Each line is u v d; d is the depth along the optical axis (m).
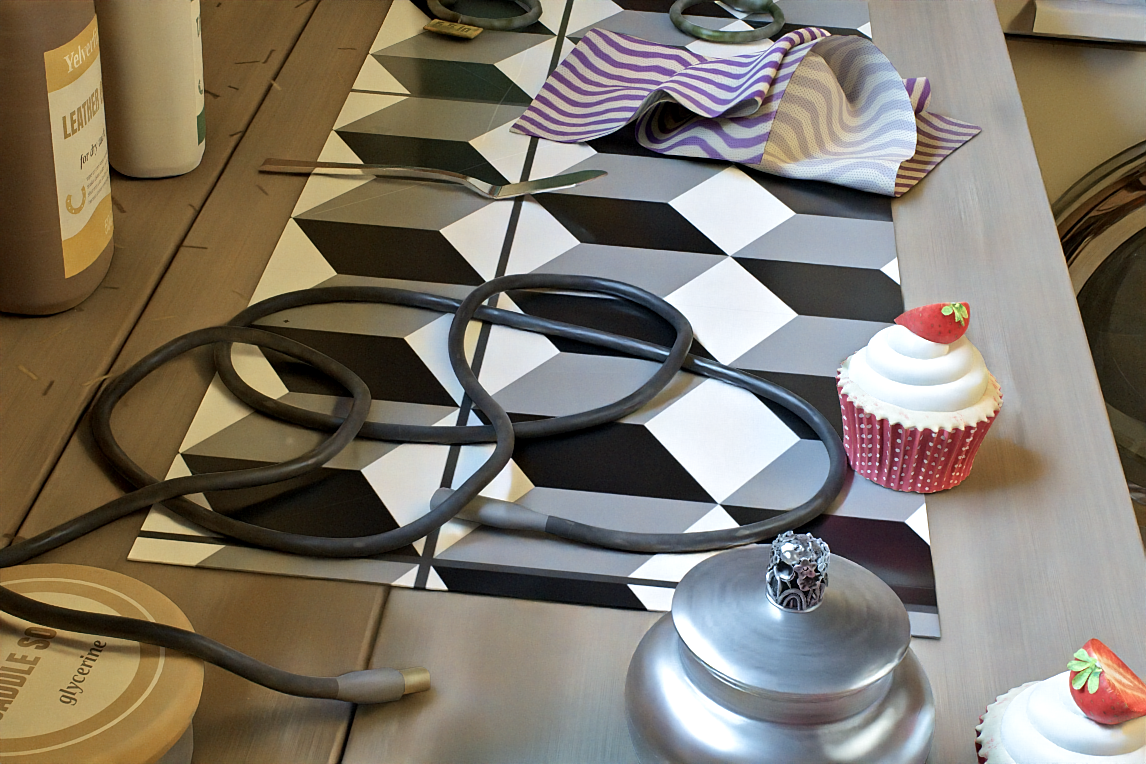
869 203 1.047
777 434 0.846
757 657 0.587
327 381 0.864
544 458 0.821
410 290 0.924
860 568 0.631
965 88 1.196
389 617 0.728
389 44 1.204
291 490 0.791
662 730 0.600
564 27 1.244
